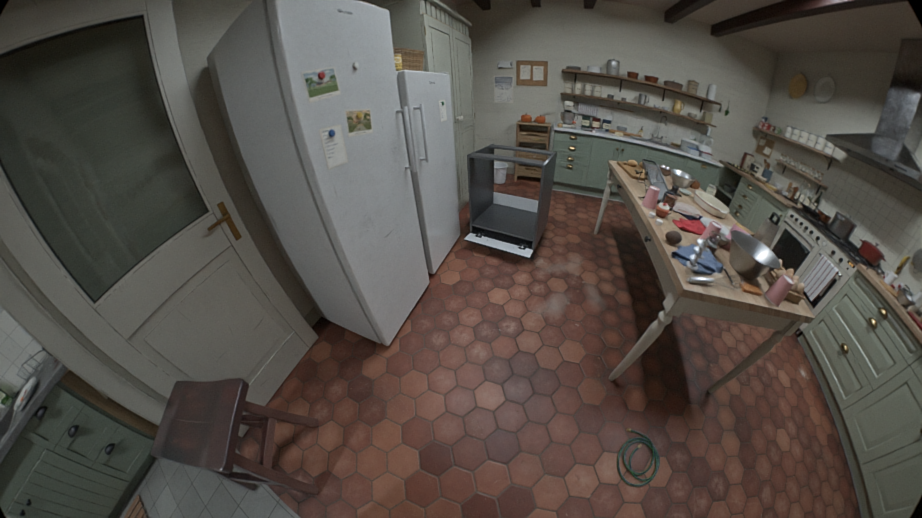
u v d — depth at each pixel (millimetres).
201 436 405
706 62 1492
